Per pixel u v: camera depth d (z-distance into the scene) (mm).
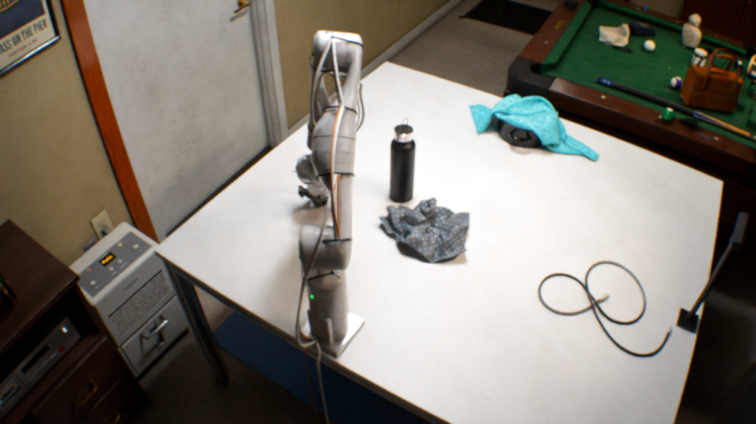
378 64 3809
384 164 1843
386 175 1802
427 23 4291
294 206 1698
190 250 1564
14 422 1369
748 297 2299
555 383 1239
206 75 2514
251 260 1537
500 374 1264
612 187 1754
